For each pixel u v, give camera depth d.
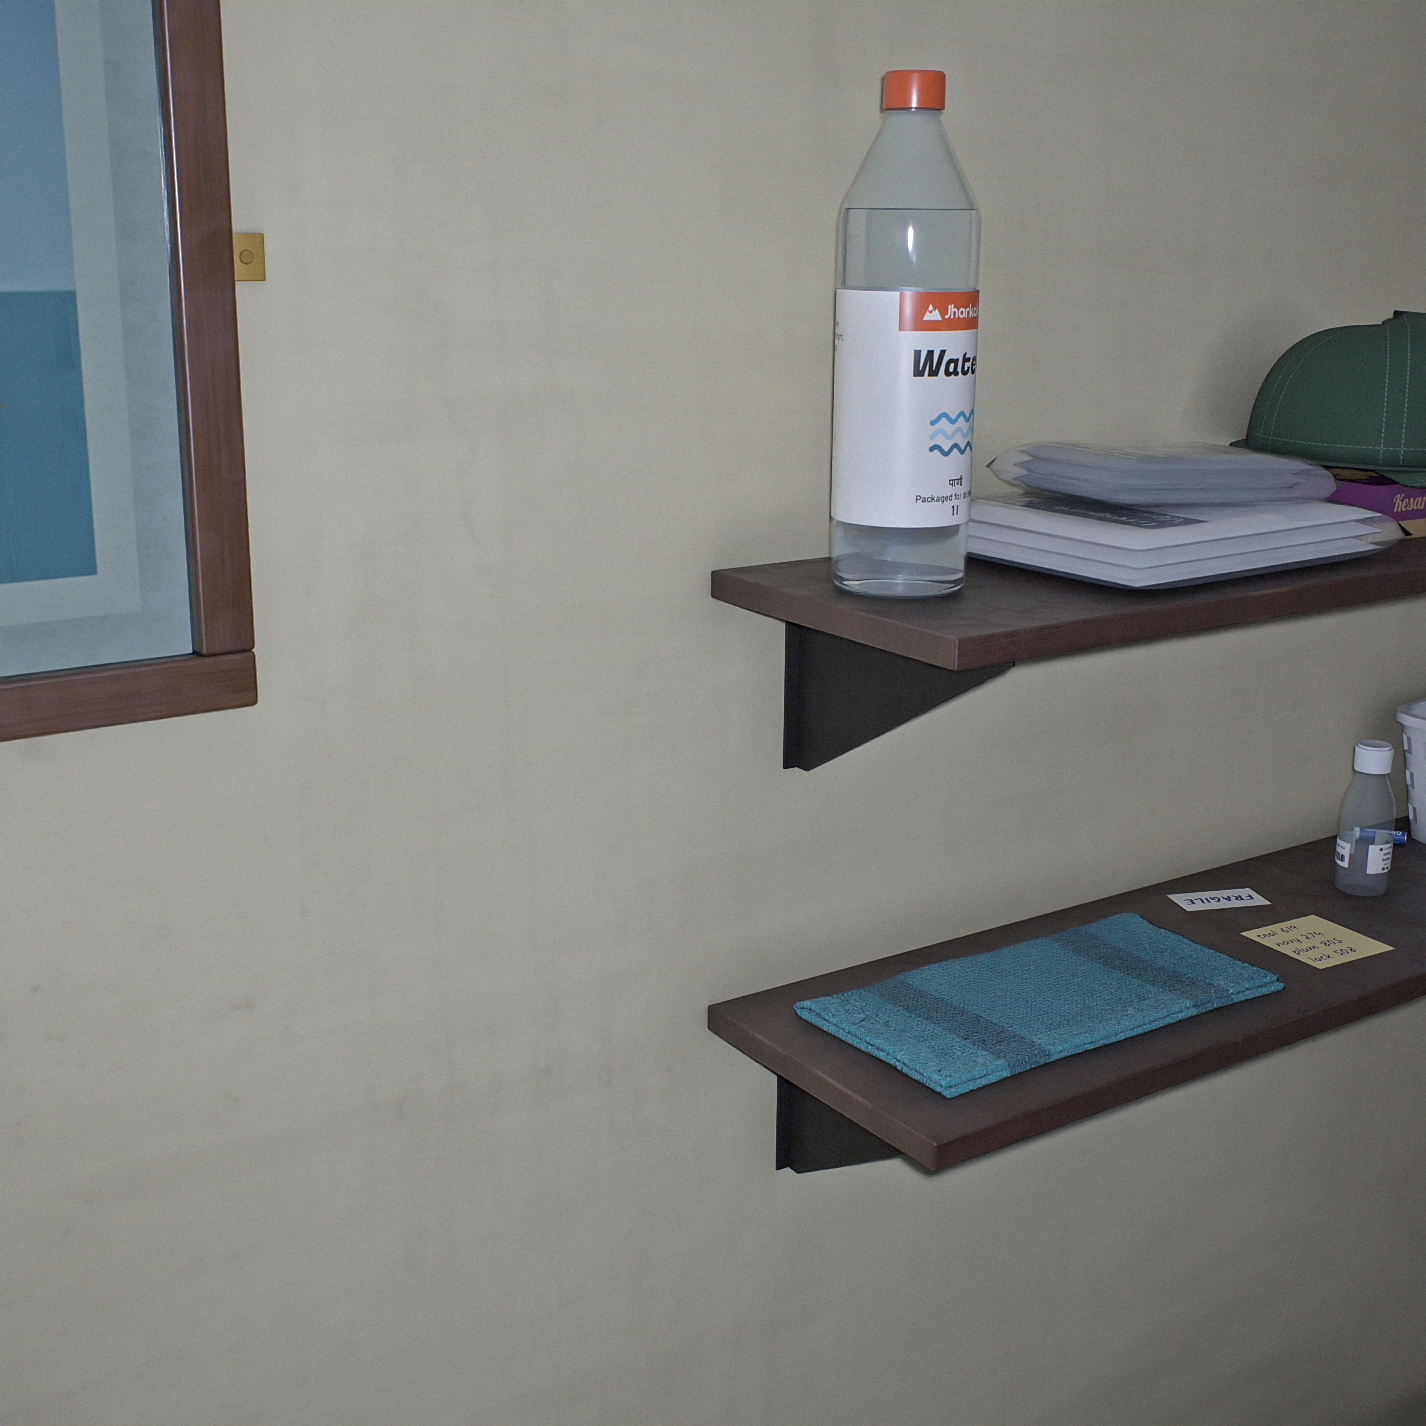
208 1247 1.061
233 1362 1.087
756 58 1.099
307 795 1.036
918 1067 1.121
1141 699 1.409
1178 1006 1.211
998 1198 1.439
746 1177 1.285
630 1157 1.223
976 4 1.182
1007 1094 1.109
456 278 1.021
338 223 0.976
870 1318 1.386
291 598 1.006
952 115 1.190
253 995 1.044
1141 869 1.451
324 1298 1.112
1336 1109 1.674
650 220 1.082
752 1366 1.327
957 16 1.175
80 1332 1.028
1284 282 1.401
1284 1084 1.620
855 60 1.139
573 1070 1.181
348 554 1.019
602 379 1.086
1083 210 1.271
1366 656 1.556
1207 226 1.342
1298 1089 1.634
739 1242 1.294
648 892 1.185
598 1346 1.242
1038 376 1.280
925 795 1.304
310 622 1.015
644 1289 1.254
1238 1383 1.679
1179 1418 1.638
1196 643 1.431
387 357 1.008
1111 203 1.284
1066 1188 1.482
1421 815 1.558
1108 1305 1.546
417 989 1.103
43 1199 0.999
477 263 1.026
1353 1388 1.791
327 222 0.973
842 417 1.061
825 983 1.267
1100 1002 1.221
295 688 1.019
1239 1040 1.189
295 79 0.948
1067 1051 1.158
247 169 0.944
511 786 1.110
